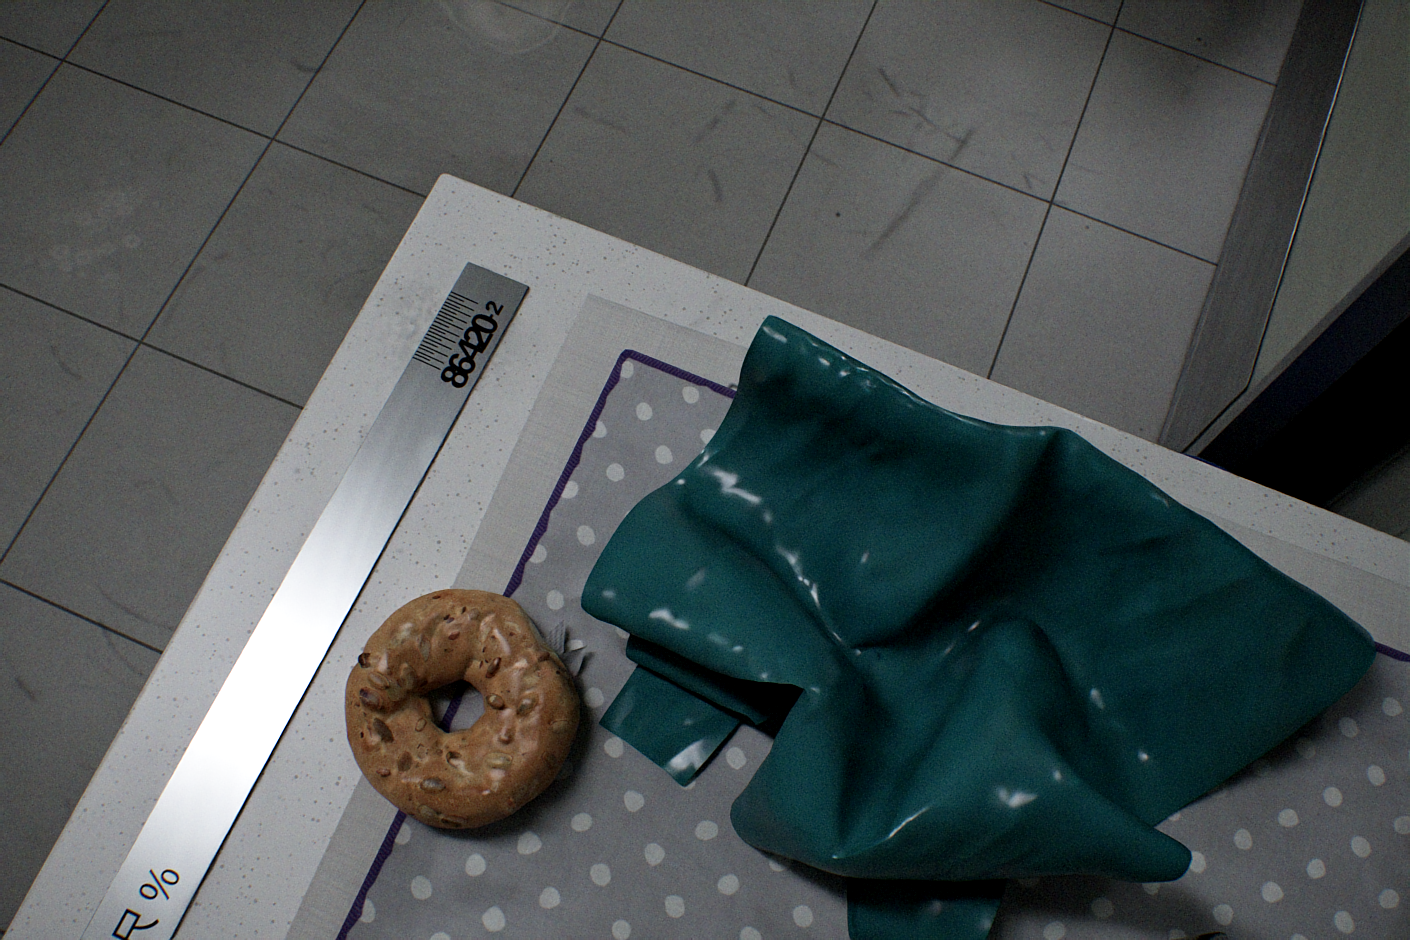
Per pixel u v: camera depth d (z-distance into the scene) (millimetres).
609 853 472
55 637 1292
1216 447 1203
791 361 462
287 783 478
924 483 476
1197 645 478
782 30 1621
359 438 530
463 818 453
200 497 1355
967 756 421
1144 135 1592
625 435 533
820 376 460
